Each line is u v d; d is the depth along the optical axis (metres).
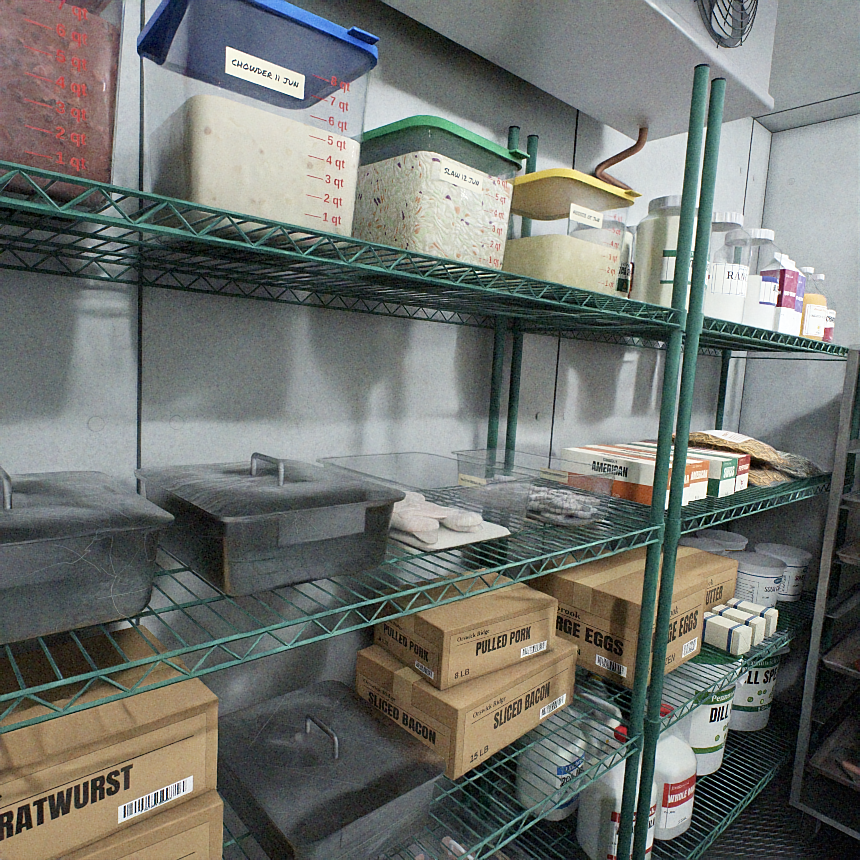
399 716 1.122
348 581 1.285
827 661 1.692
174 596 1.043
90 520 0.591
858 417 1.975
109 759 0.661
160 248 0.726
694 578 1.549
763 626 1.668
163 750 0.702
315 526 0.728
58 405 0.896
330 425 1.210
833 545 1.678
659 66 1.232
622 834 1.230
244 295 1.037
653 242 1.285
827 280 2.274
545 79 1.315
